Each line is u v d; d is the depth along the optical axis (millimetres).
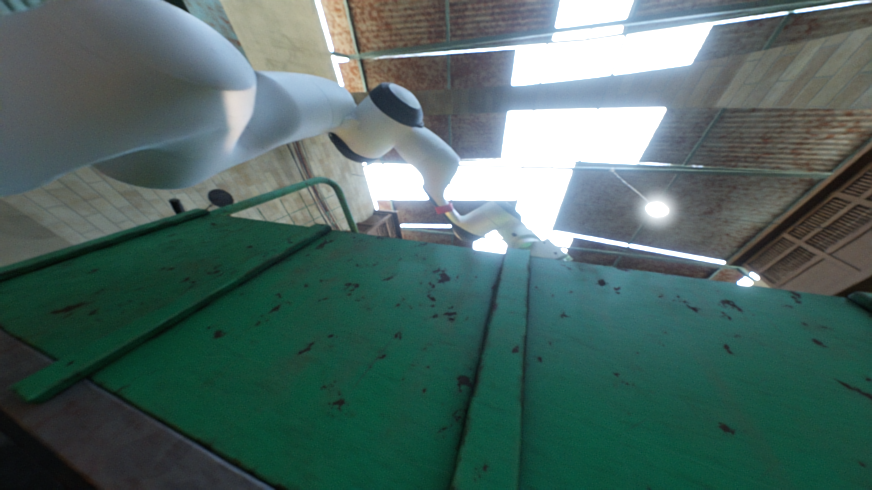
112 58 146
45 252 1489
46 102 142
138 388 164
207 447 134
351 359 178
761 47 2551
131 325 203
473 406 138
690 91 1440
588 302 219
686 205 3746
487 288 241
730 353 170
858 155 2301
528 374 163
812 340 177
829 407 139
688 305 211
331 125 392
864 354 166
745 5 2163
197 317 222
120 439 138
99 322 221
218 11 1833
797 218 2771
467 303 224
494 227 617
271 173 2727
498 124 3985
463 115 3951
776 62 1063
